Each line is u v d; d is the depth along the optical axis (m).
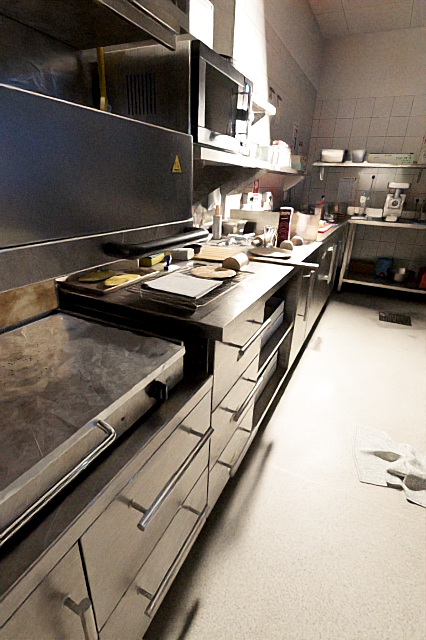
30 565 0.434
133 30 0.926
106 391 0.603
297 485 1.467
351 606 1.052
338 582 1.114
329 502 1.394
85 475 0.568
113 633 0.680
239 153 1.453
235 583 1.099
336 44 3.778
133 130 0.471
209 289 0.979
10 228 0.343
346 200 4.277
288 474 1.520
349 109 3.935
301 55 3.179
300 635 0.979
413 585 1.115
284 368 2.045
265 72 2.491
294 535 1.257
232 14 1.895
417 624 1.015
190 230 0.640
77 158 0.397
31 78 0.969
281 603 1.052
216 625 0.993
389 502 1.406
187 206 0.645
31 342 0.766
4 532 0.382
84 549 0.527
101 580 0.594
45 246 0.379
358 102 3.874
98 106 1.201
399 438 1.768
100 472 0.575
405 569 1.161
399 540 1.255
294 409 1.961
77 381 0.629
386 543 1.243
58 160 0.375
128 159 0.474
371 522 1.318
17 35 0.911
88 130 0.403
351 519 1.327
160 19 0.793
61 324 0.865
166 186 0.570
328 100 3.996
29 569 0.431
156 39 0.820
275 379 1.925
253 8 2.107
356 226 4.297
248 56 2.185
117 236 0.482
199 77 1.023
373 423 1.873
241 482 1.469
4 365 0.670
